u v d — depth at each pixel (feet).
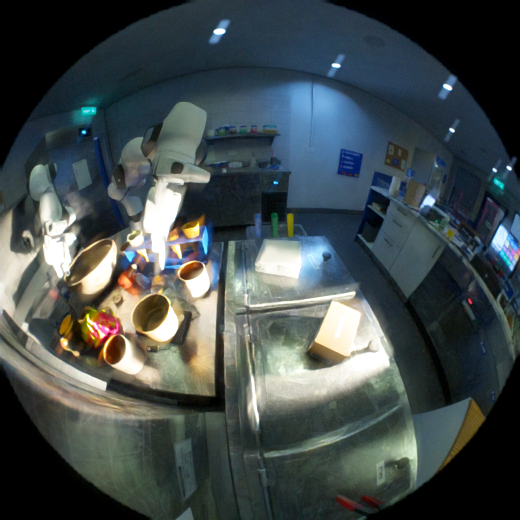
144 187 7.248
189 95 4.365
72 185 2.296
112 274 1.554
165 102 4.309
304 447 0.533
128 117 4.186
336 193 8.831
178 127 0.666
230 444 0.600
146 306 0.934
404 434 0.368
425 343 3.151
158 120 4.911
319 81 4.126
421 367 2.634
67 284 0.995
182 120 0.654
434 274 2.982
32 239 1.648
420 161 5.953
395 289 4.916
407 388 2.352
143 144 0.776
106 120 3.695
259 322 1.192
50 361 0.199
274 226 2.438
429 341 2.993
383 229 5.197
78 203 2.736
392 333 3.722
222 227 8.284
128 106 3.712
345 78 3.427
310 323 1.170
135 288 1.543
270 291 1.412
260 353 1.012
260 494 0.262
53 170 0.789
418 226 3.465
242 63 3.267
